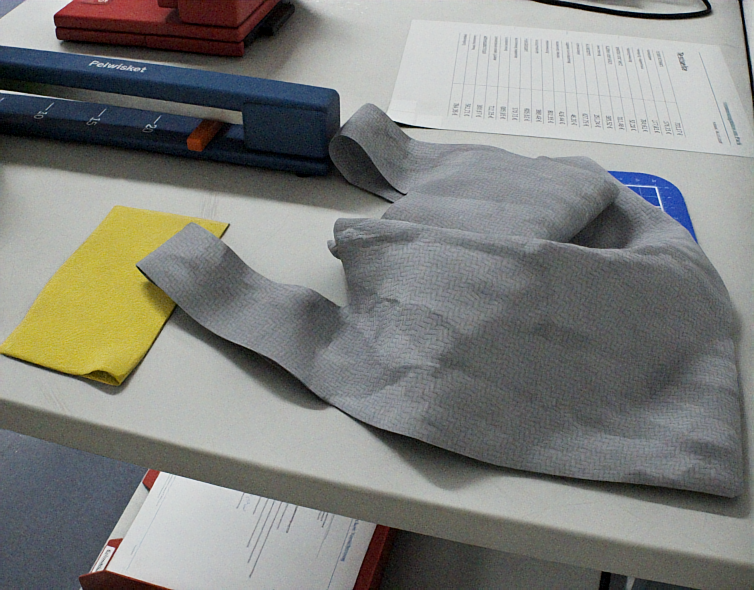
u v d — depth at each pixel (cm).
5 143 72.4
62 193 66.6
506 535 45.5
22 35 88.7
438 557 115.2
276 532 117.1
